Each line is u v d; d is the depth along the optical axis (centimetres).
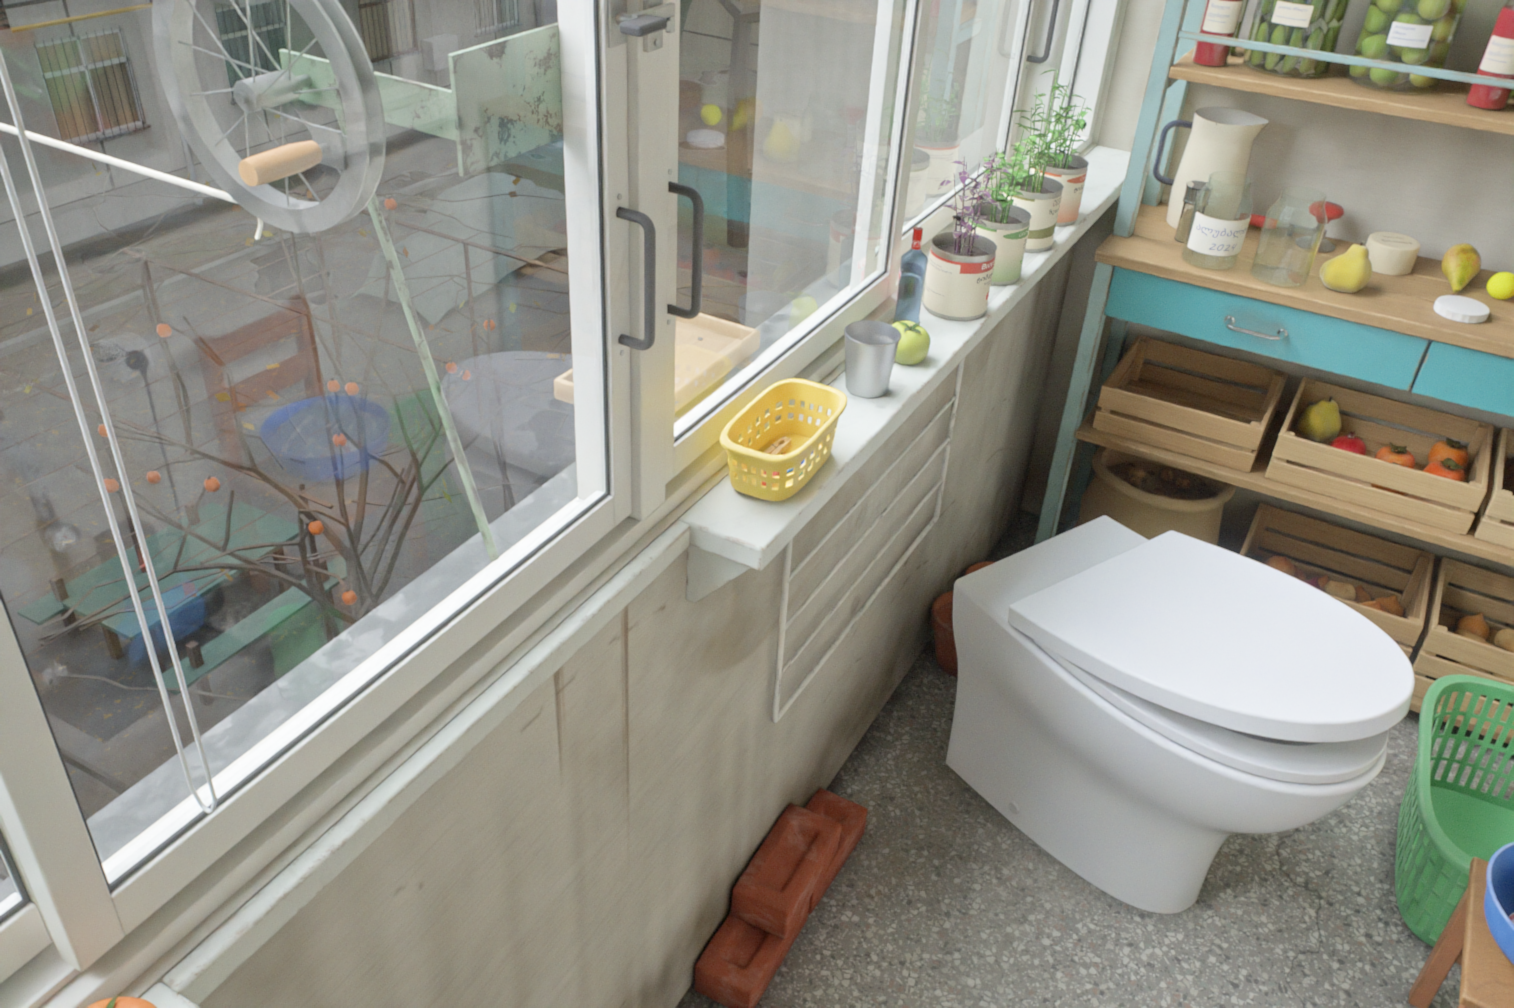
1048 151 203.3
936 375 173.9
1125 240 244.0
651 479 133.9
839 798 223.9
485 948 131.3
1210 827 191.8
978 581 211.4
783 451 151.9
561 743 131.9
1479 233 238.5
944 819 229.5
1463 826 235.5
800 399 153.4
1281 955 209.3
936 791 235.2
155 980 88.6
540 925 141.5
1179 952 208.4
